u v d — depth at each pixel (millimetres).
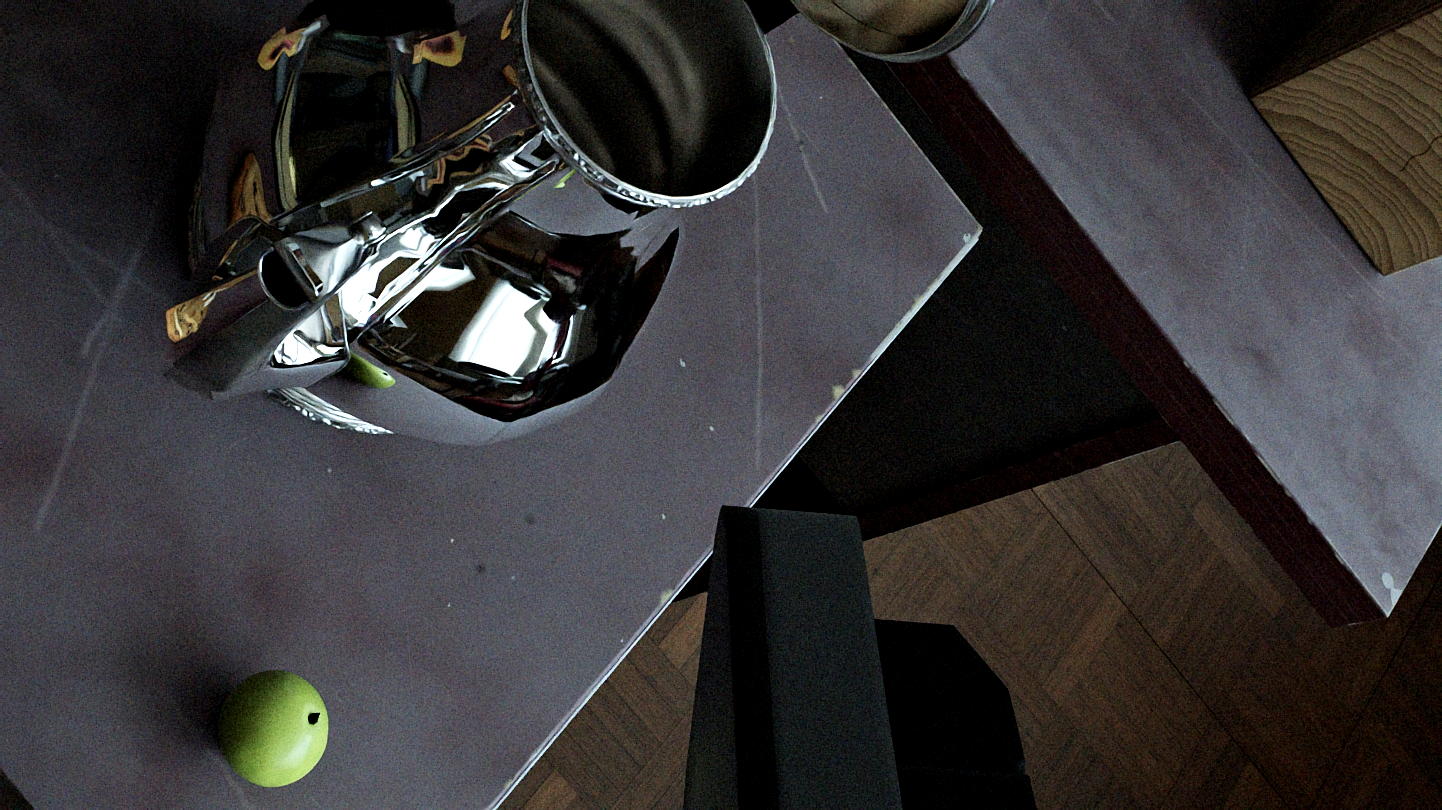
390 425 623
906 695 103
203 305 545
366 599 667
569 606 706
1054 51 869
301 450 667
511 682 687
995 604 1820
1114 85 884
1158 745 1881
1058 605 1858
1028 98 854
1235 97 923
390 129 578
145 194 661
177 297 567
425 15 591
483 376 604
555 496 713
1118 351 884
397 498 681
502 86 546
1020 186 857
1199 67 915
